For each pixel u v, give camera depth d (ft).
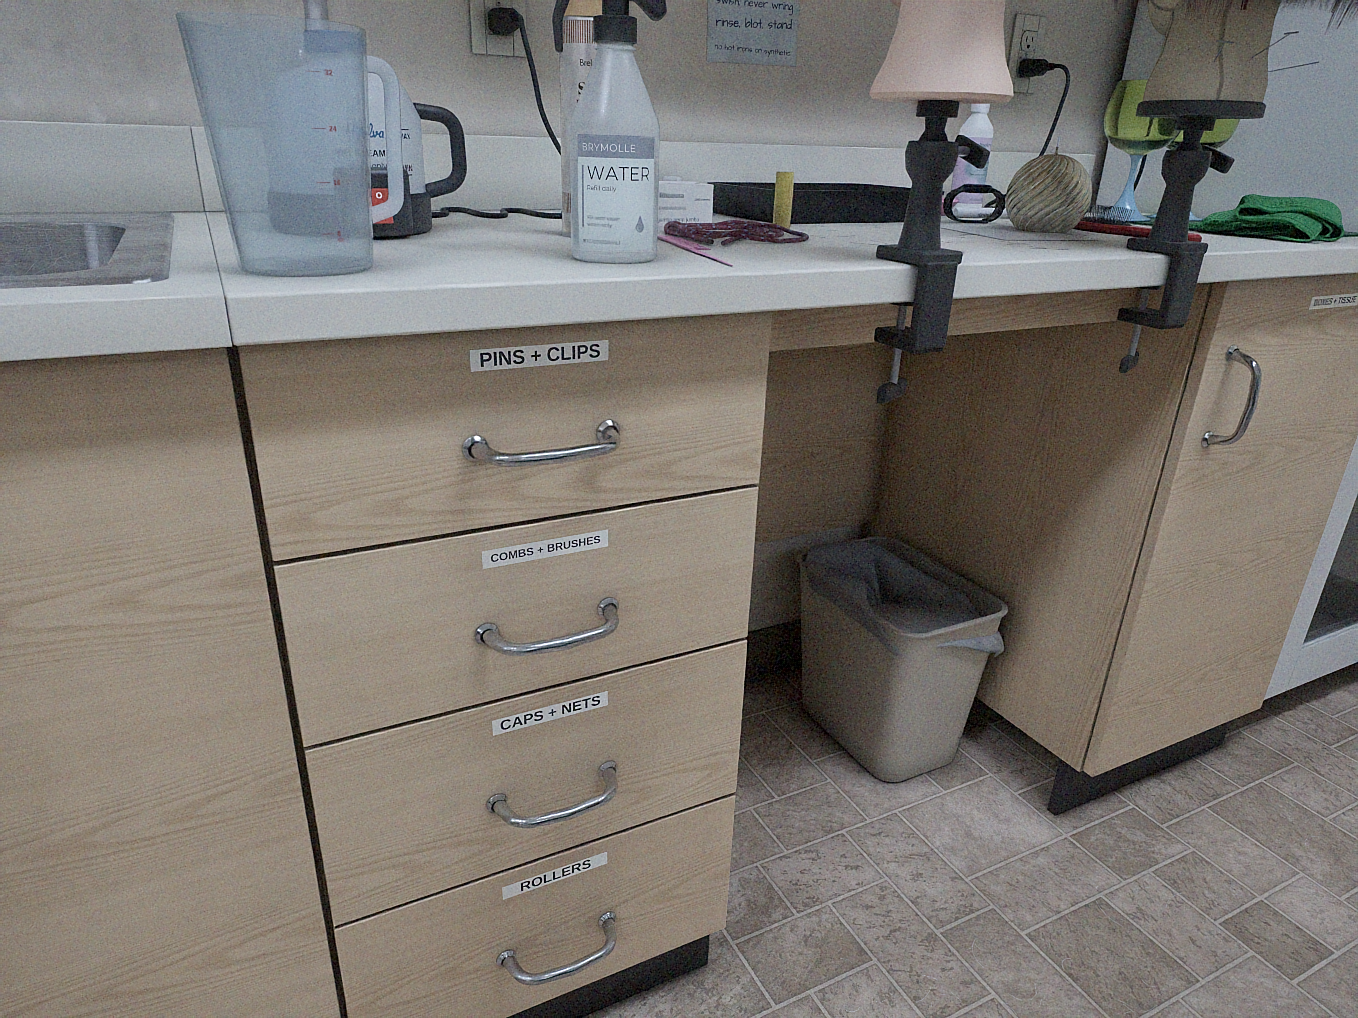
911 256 2.483
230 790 2.239
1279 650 4.680
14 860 2.056
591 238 2.303
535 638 2.493
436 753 2.483
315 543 2.106
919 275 2.493
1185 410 3.559
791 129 4.333
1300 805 4.626
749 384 2.508
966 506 4.715
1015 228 3.699
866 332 3.087
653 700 2.783
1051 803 4.502
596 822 2.864
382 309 1.885
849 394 4.983
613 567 2.526
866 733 4.684
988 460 4.526
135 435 1.847
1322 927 3.896
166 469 1.898
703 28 3.954
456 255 2.384
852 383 4.964
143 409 1.837
